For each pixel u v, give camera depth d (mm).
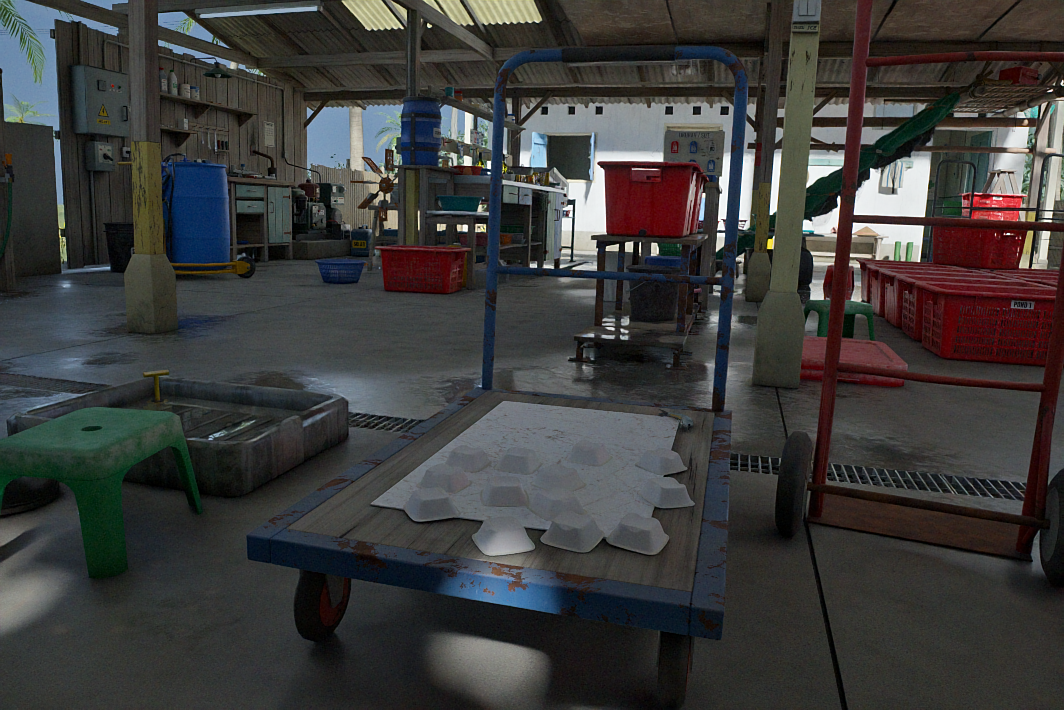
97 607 1109
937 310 3482
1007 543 1417
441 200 5860
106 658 983
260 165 8801
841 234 1413
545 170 8711
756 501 1626
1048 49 6550
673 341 3072
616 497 1110
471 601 1174
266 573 1239
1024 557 1356
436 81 9139
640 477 1198
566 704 929
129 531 1375
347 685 952
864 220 1391
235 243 7525
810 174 11514
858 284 7571
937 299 3486
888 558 1359
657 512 1066
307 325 3853
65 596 1135
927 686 975
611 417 1549
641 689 963
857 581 1269
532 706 923
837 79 7966
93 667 962
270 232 8071
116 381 2528
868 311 3752
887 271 4521
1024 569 1320
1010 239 5181
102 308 4254
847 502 1616
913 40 6830
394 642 1053
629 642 1071
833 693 960
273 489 1611
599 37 7334
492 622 1114
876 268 4847
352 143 16767
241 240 8090
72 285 5384
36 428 1306
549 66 8449
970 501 1651
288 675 967
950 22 6244
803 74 2587
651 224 3298
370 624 1097
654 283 3625
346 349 3233
